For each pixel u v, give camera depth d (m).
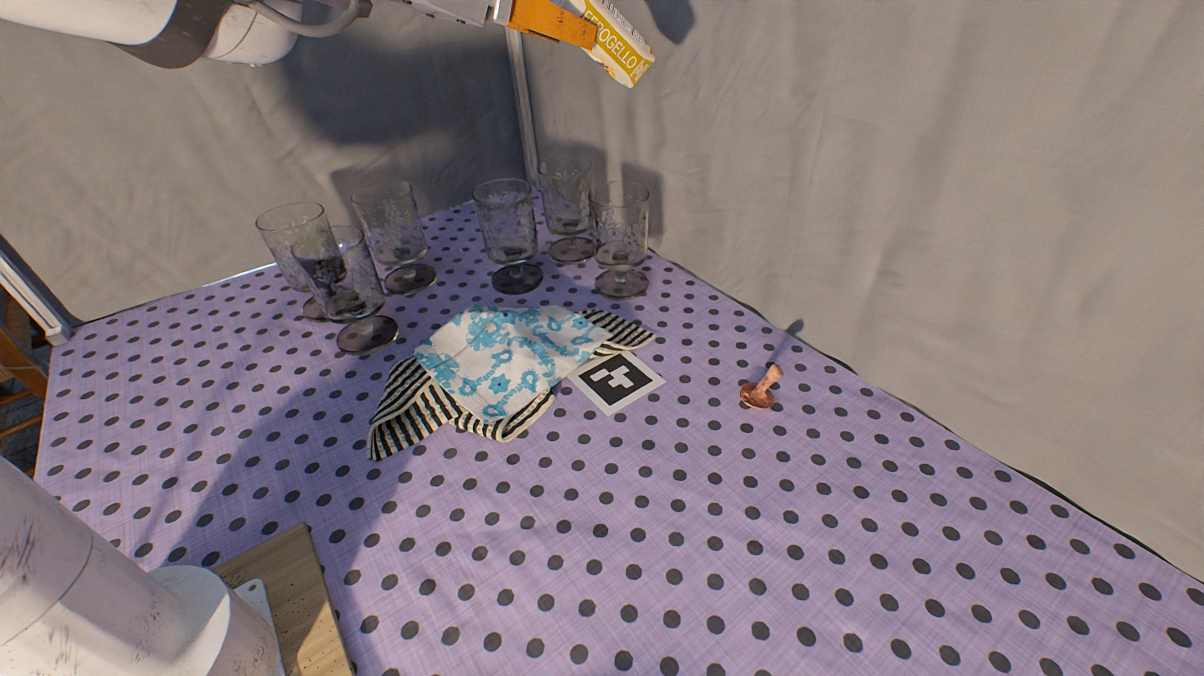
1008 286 0.452
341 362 0.669
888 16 0.442
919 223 0.488
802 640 0.400
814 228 0.586
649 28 0.664
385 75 0.830
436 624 0.419
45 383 1.272
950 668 0.383
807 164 0.558
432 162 0.945
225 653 0.336
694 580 0.439
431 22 0.835
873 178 0.508
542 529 0.480
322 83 0.787
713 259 0.745
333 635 0.407
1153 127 0.341
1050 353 0.443
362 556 0.466
